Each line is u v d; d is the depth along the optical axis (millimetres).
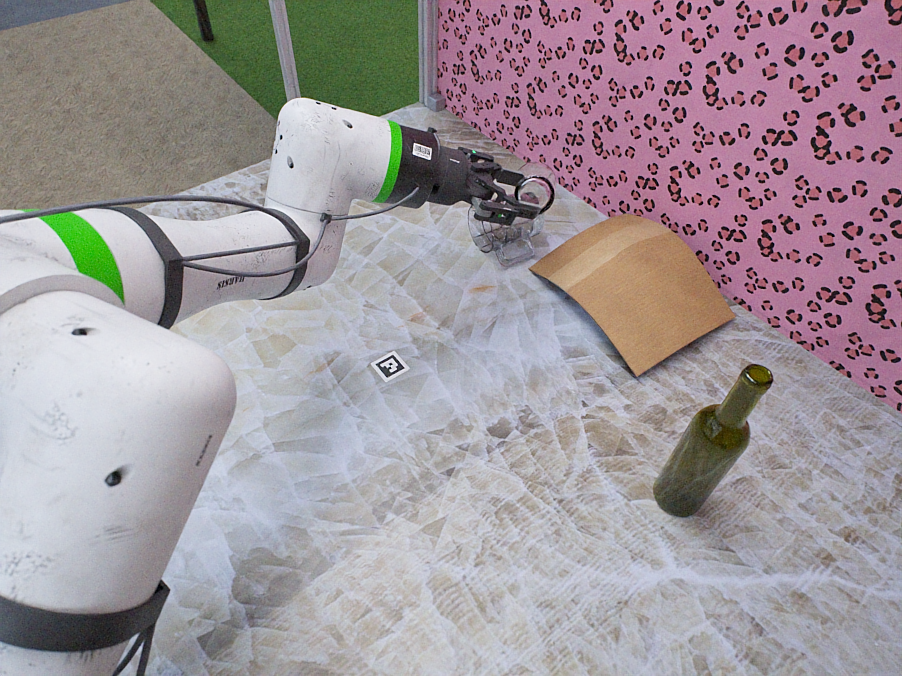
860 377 870
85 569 304
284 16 1019
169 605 672
